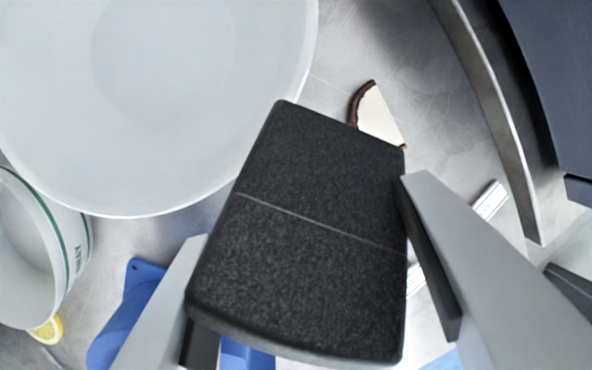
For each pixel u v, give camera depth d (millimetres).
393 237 57
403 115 222
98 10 180
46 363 285
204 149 175
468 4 201
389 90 218
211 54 191
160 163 178
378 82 217
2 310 196
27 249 247
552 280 1179
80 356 279
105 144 183
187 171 165
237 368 184
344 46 211
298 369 277
